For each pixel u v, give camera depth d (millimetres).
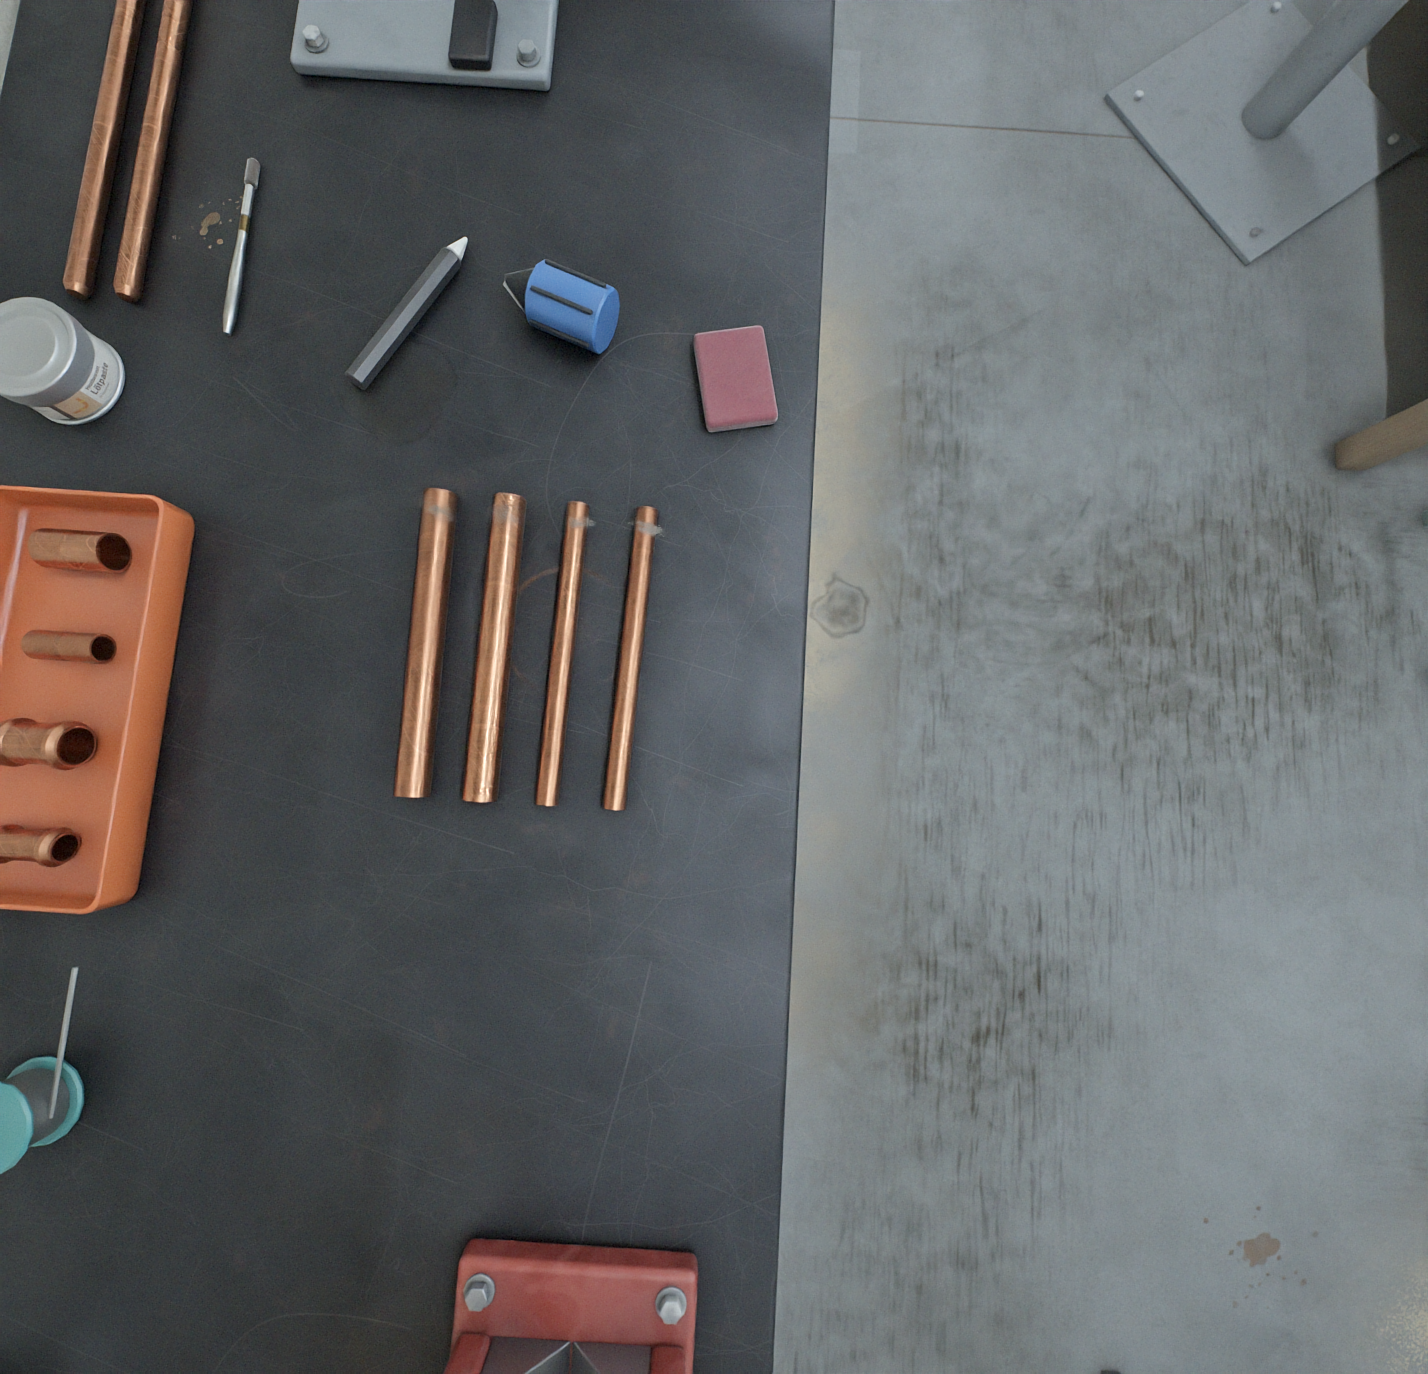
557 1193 384
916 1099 1218
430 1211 382
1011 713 1303
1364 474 1366
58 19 471
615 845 407
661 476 435
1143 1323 1177
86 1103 387
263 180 458
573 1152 386
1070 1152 1210
